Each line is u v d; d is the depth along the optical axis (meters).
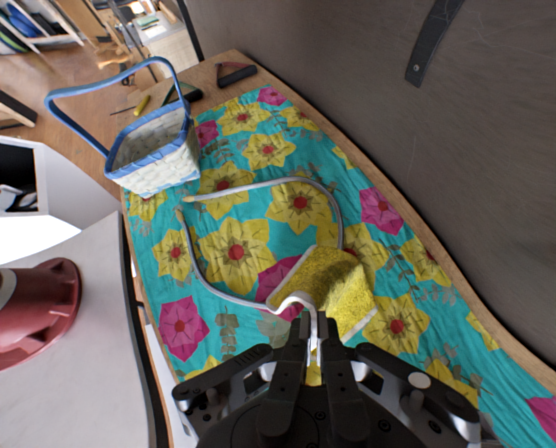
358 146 0.456
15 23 3.121
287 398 0.072
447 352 0.265
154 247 0.384
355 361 0.102
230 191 0.406
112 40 3.045
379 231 0.358
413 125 0.291
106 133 2.033
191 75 0.641
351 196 0.389
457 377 0.249
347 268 0.270
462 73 0.187
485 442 0.214
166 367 0.777
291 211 0.387
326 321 0.139
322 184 0.404
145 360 0.332
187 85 0.579
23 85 2.829
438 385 0.070
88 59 3.148
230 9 0.571
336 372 0.085
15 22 3.117
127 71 0.247
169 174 0.369
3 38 3.156
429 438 0.059
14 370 0.316
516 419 0.230
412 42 0.212
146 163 0.320
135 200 0.435
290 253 0.357
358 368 0.102
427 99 0.241
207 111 0.530
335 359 0.100
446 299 0.299
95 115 2.267
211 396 0.078
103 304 0.352
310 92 0.498
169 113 0.397
